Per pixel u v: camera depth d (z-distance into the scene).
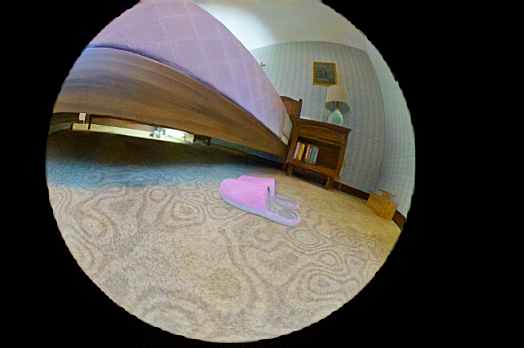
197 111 0.275
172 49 0.179
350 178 0.863
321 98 1.070
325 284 0.066
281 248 0.162
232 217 0.240
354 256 0.099
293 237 0.196
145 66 0.142
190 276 0.088
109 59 0.076
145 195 0.216
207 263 0.114
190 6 0.114
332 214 0.326
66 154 0.138
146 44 0.128
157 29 0.119
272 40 1.329
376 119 0.592
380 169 0.585
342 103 0.840
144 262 0.080
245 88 0.424
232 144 1.979
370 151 0.693
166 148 0.870
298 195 0.500
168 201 0.229
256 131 0.534
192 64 0.238
